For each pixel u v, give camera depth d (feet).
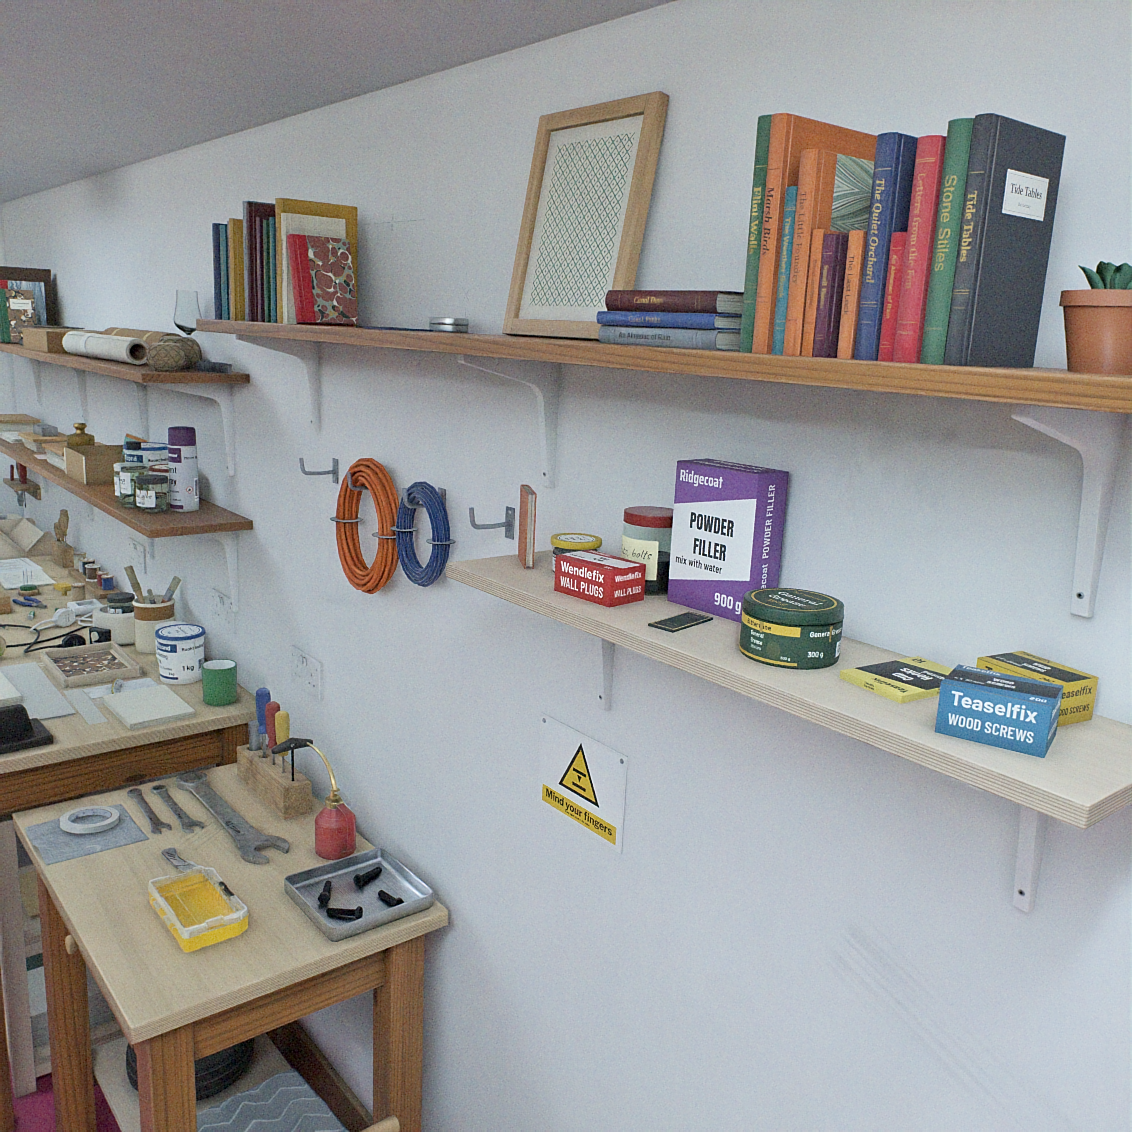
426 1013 6.527
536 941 5.456
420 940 5.998
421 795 6.279
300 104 6.371
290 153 6.762
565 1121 5.419
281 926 5.724
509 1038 5.773
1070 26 2.872
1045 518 3.074
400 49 5.075
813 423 3.700
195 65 5.917
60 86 6.912
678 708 4.410
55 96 7.215
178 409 8.996
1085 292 2.476
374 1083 6.249
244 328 6.002
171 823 6.813
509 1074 5.813
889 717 2.903
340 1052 7.675
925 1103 3.629
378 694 6.585
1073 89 2.884
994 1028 3.385
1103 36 2.808
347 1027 7.525
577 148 4.452
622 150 4.226
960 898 3.433
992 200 2.548
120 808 6.979
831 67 3.488
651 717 4.552
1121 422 2.852
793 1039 4.089
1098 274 2.505
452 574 4.488
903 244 2.704
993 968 3.365
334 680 7.079
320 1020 7.915
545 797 5.234
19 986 7.705
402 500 5.754
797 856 3.973
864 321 2.796
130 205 9.439
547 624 5.085
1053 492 3.047
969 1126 3.498
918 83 3.246
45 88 7.035
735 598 3.787
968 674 2.843
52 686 8.206
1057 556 3.057
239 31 5.205
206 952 5.460
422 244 5.618
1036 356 3.044
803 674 3.240
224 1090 7.069
